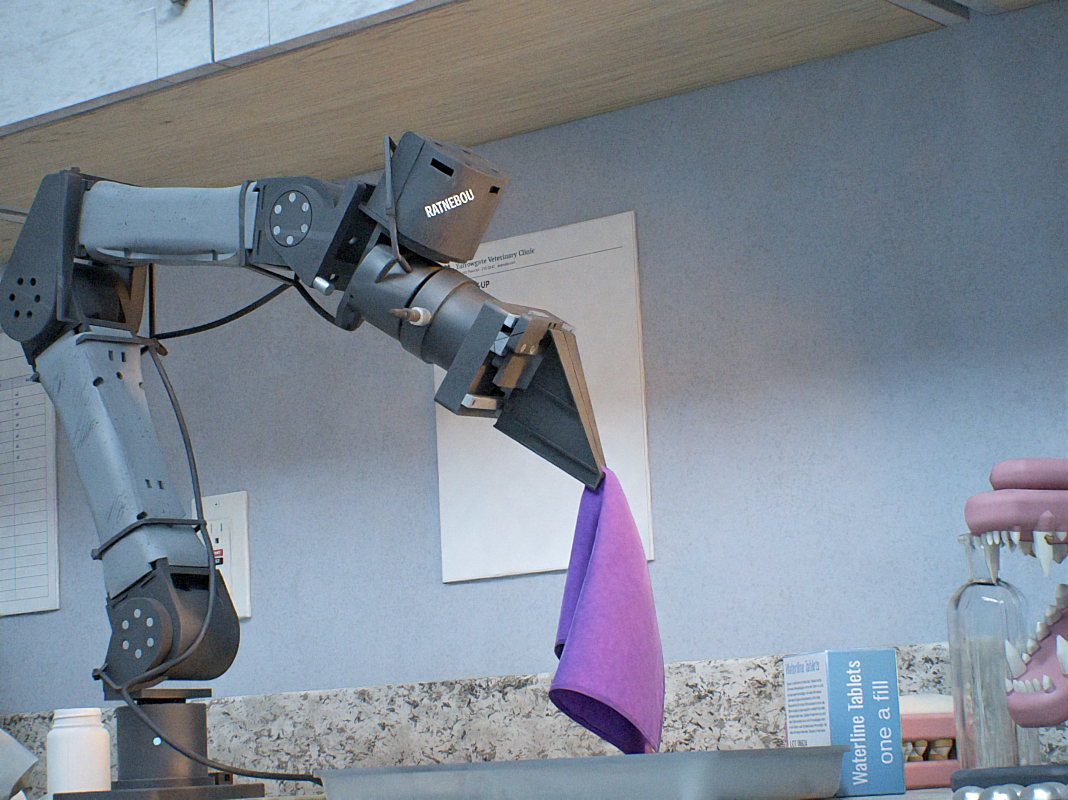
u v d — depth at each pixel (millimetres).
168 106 1894
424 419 2069
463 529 2026
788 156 1863
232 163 2078
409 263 1551
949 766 1590
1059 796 1114
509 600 1994
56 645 2335
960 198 1767
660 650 1507
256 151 2042
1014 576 1714
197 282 2257
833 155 1837
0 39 1962
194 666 1645
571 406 1517
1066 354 1704
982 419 1740
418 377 2077
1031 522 1264
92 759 1846
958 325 1759
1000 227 1744
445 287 1536
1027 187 1734
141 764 1636
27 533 2369
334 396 2136
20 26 1948
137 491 1676
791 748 1317
